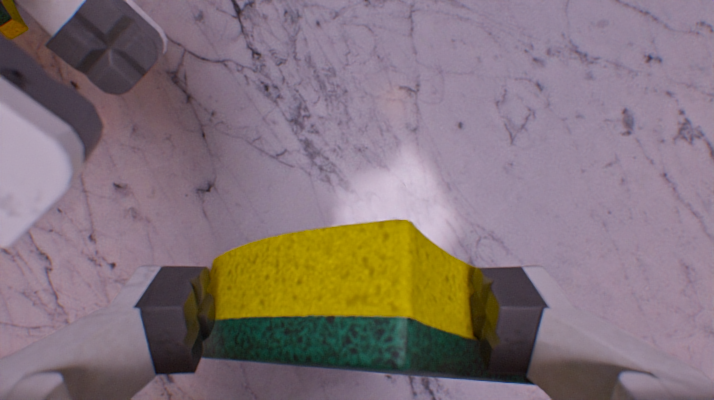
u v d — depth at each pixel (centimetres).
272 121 38.2
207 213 38.0
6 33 38.3
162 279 9.2
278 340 8.6
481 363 10.3
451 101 37.9
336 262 8.5
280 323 8.7
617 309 36.6
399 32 38.3
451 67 38.0
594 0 37.9
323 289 8.4
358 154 37.9
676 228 36.8
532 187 37.3
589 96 37.6
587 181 37.2
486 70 37.9
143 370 8.8
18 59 5.1
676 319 36.5
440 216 37.4
